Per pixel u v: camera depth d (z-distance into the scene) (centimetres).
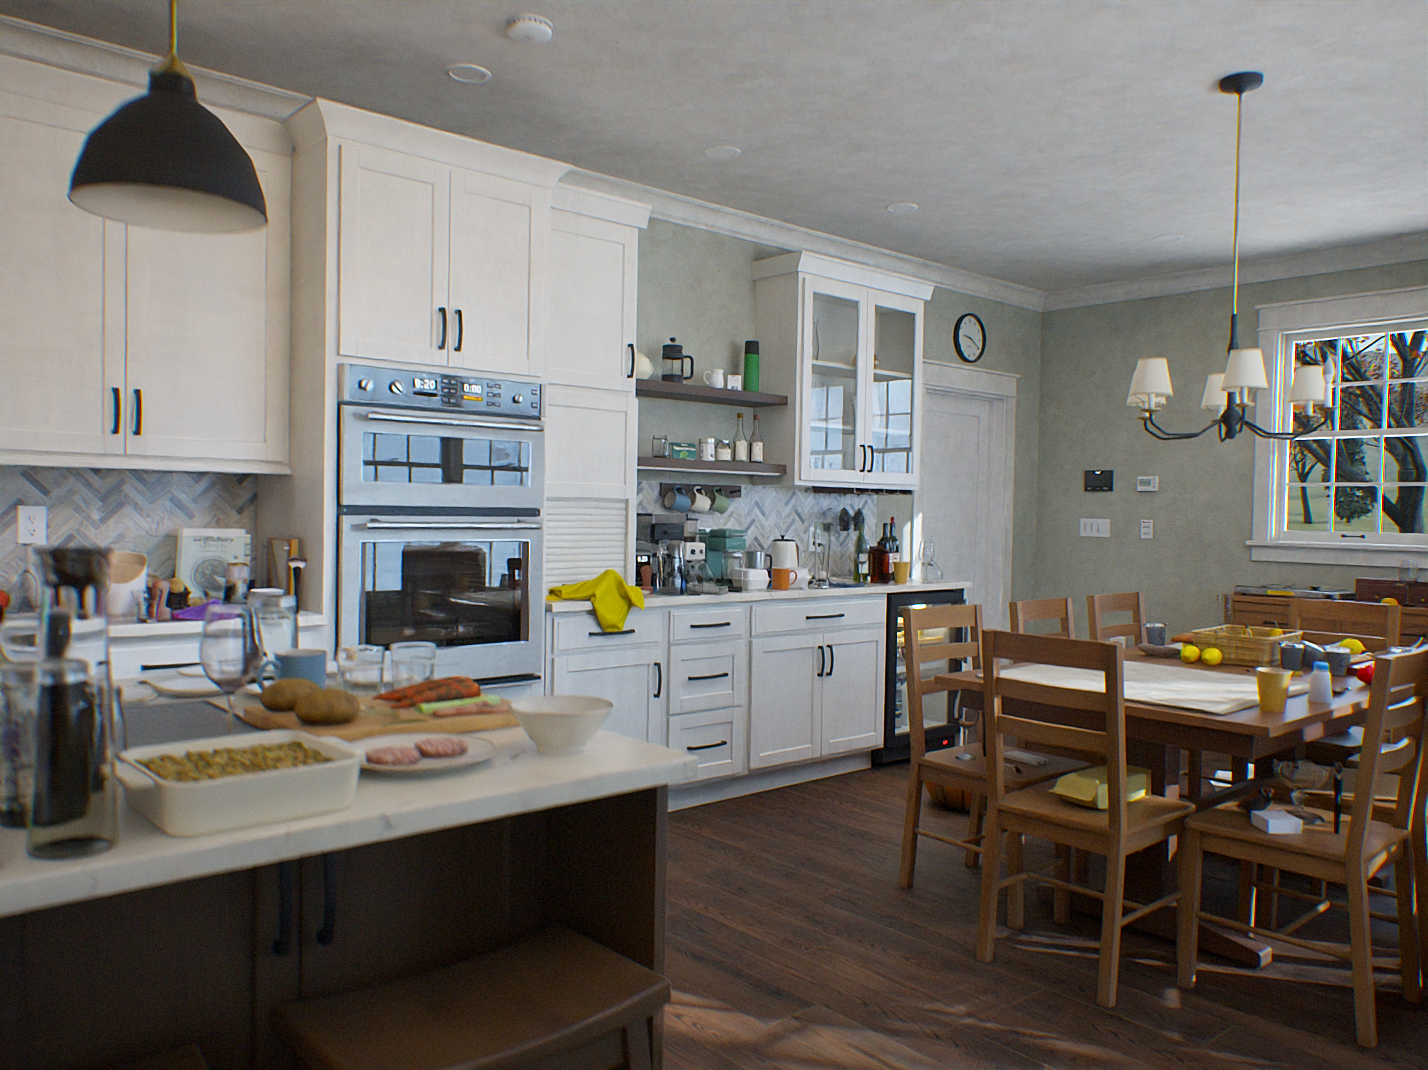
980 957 311.3
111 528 363.1
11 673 117.9
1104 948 284.8
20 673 117.8
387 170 357.8
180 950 141.8
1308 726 302.6
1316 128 408.1
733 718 468.1
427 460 369.6
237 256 357.4
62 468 353.1
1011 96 382.3
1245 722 276.1
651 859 158.9
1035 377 727.4
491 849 172.0
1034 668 359.0
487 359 384.3
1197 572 651.8
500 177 387.9
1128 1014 279.5
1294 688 323.6
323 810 125.7
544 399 397.0
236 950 146.5
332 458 350.6
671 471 522.6
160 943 140.2
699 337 531.6
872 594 529.6
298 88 387.0
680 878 376.0
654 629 437.8
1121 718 282.4
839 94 383.4
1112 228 555.3
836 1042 262.0
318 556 352.7
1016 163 455.2
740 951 314.9
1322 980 302.3
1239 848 287.3
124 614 320.4
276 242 364.7
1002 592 707.4
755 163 461.5
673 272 519.6
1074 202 510.4
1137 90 374.8
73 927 133.5
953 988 292.9
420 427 365.1
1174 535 662.3
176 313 345.7
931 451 674.3
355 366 350.3
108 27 339.7
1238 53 343.5
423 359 368.2
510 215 389.6
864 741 525.8
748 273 551.8
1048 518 726.4
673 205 513.6
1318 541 607.0
